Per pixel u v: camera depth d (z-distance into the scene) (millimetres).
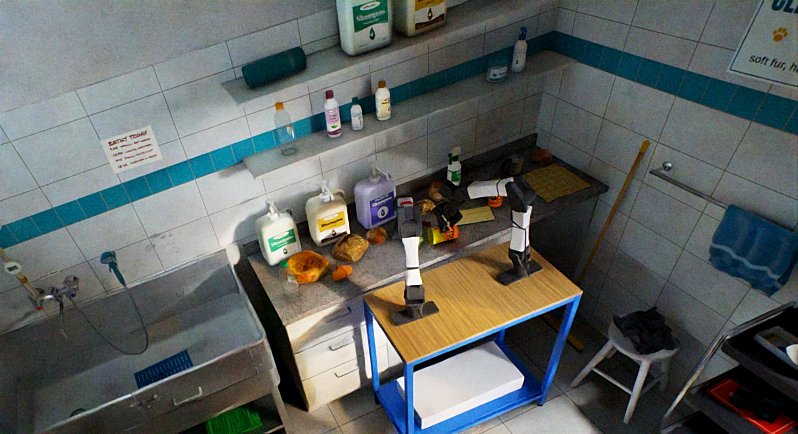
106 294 2426
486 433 2640
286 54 1872
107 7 1707
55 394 2610
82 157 1982
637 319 2358
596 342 2908
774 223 1800
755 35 1702
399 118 2243
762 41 1691
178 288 2556
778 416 1974
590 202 2600
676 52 1944
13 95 1770
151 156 2082
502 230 2381
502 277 2173
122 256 2335
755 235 1854
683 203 2151
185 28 1834
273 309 2454
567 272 2980
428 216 2552
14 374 2519
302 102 2177
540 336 3007
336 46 2056
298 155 2168
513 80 2307
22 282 2175
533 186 2564
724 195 1983
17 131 1838
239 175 2292
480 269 2243
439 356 3037
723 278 2118
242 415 2763
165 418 2249
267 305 2677
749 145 1838
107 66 1819
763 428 1952
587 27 2251
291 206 2510
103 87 1850
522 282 2145
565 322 2195
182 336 2742
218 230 2441
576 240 2804
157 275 2459
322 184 2319
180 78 1929
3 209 1997
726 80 1826
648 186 2273
